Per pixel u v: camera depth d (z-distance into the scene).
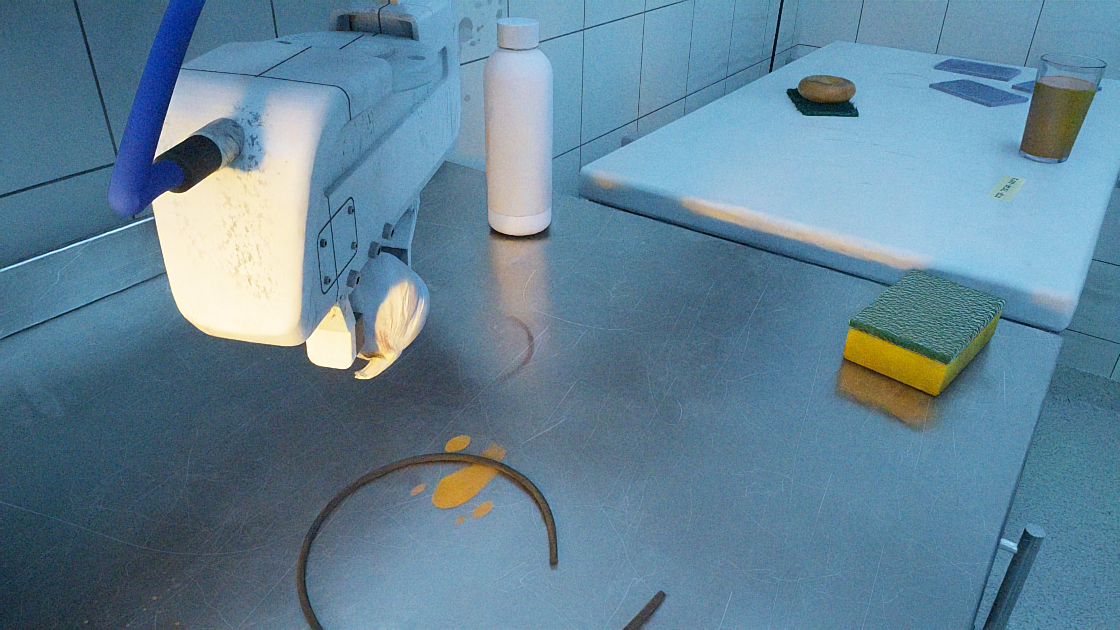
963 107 1.505
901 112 1.471
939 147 1.306
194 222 0.221
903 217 1.061
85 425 0.595
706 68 1.776
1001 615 0.823
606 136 1.514
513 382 0.651
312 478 0.550
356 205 0.269
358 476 0.553
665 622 0.455
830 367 0.677
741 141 1.315
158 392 0.631
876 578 0.484
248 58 0.243
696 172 1.190
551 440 0.589
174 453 0.570
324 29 0.927
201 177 0.197
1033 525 0.779
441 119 0.362
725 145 1.297
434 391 0.638
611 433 0.597
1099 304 2.028
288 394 0.632
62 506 0.524
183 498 0.532
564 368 0.669
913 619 0.459
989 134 1.369
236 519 0.517
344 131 0.257
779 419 0.615
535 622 0.453
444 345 0.696
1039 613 1.564
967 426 0.612
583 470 0.562
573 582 0.478
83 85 0.733
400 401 0.626
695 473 0.561
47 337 0.696
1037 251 0.980
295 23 0.894
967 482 0.558
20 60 0.686
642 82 1.564
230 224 0.220
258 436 0.588
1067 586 1.623
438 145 0.362
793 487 0.551
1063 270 0.937
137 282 0.778
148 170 0.180
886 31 2.057
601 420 0.610
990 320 0.679
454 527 0.514
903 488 0.552
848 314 0.753
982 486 0.555
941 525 0.523
